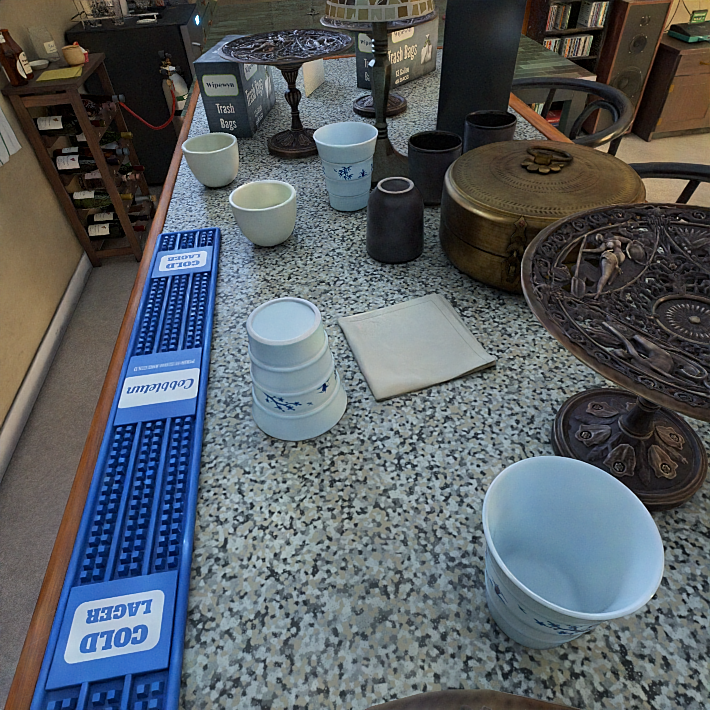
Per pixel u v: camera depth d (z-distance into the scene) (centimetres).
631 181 52.8
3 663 126.2
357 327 52.5
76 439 177.3
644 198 51.5
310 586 33.8
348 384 47.2
